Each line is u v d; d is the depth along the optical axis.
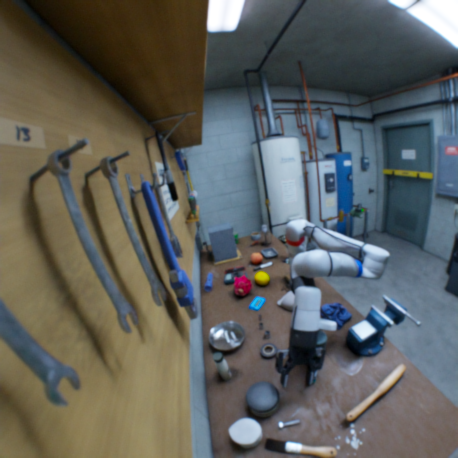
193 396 0.366
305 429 0.317
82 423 0.071
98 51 0.159
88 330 0.128
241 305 0.886
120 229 0.251
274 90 2.081
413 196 2.210
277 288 0.960
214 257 1.334
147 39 0.176
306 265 0.425
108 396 0.112
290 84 2.036
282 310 0.799
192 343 0.547
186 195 1.334
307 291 0.417
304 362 0.385
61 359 0.084
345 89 2.116
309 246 2.270
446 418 0.187
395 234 2.773
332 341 0.575
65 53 0.106
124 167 0.297
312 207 2.276
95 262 0.123
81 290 0.137
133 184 0.334
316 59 1.345
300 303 0.417
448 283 1.274
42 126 0.097
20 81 0.064
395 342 1.108
